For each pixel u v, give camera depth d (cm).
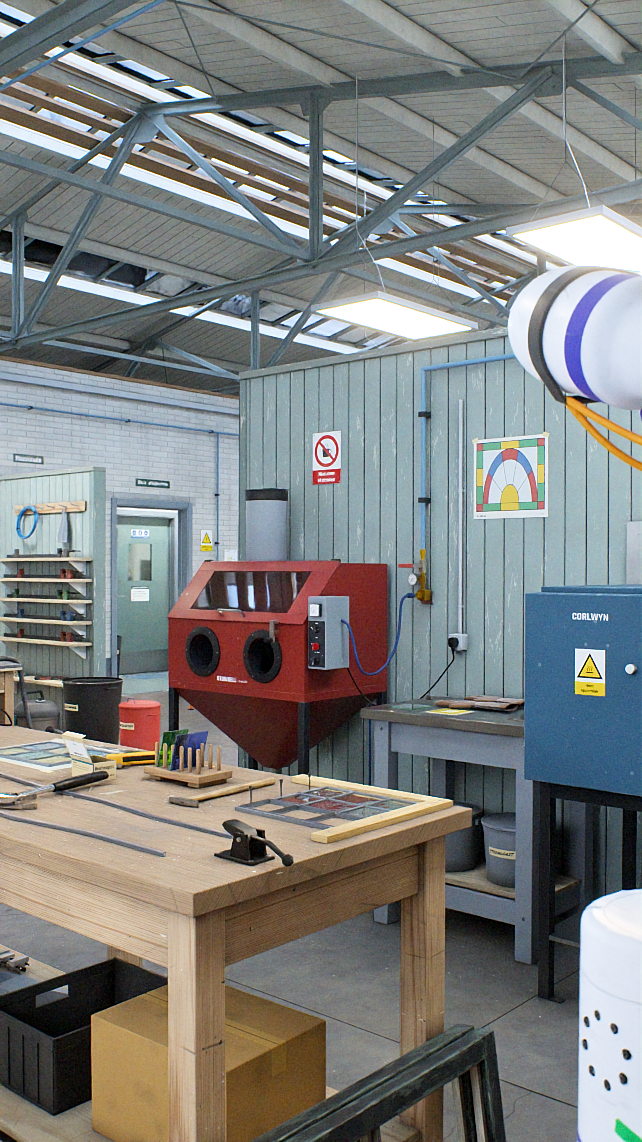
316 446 513.1
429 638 470.2
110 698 793.2
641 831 404.3
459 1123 223.3
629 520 407.1
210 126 934.2
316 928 197.7
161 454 1205.1
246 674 459.5
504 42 646.5
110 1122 217.5
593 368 87.7
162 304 886.1
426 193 1052.7
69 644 835.5
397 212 1134.8
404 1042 225.0
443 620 464.8
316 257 771.4
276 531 501.2
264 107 817.5
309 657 437.7
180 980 174.5
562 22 567.3
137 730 761.9
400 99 800.8
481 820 405.1
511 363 441.3
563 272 94.7
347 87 751.1
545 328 92.8
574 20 564.7
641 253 624.6
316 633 435.1
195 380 1635.3
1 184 1004.5
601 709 319.8
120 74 862.1
